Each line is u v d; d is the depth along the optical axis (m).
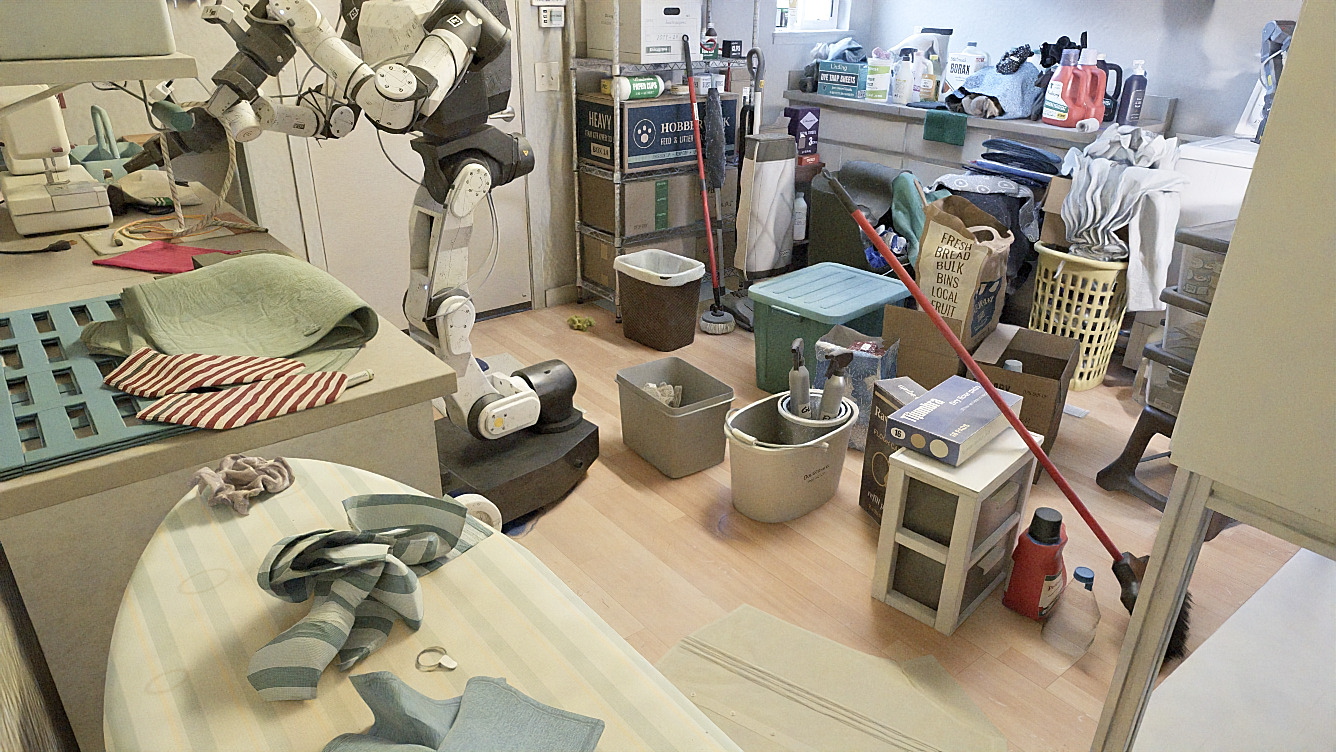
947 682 1.927
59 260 1.626
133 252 1.669
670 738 0.651
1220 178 3.063
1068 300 3.236
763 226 3.730
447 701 0.674
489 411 2.405
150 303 1.225
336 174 3.291
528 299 4.036
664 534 2.433
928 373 2.782
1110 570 2.319
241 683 0.693
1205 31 3.577
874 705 1.861
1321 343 1.037
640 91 3.585
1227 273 1.099
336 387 1.115
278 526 0.889
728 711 1.834
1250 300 1.086
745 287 4.022
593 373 3.422
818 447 2.388
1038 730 1.814
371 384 1.157
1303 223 1.021
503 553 0.859
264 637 0.741
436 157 2.097
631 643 2.030
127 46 0.862
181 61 0.874
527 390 2.493
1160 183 2.955
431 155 2.104
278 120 1.998
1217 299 1.116
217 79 1.661
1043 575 2.068
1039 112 3.806
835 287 3.216
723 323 3.794
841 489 2.667
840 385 2.501
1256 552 2.406
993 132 3.771
